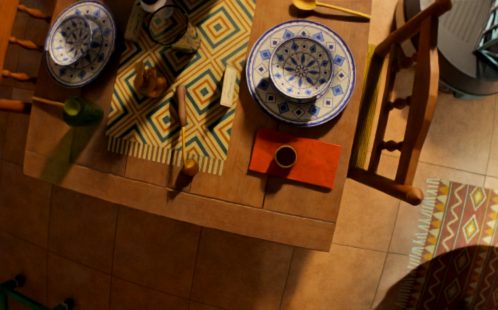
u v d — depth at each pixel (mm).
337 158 820
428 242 1486
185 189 874
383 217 1521
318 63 808
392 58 926
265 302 1588
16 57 1787
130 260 1677
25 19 1783
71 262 1726
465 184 1465
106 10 886
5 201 1792
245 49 855
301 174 830
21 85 1777
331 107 811
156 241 1658
